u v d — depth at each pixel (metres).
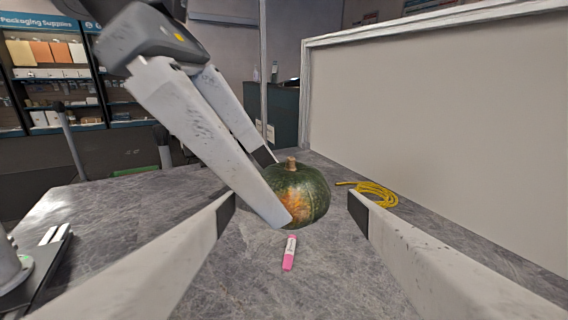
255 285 0.473
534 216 0.522
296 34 3.928
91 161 3.214
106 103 4.886
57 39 4.440
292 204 0.170
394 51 0.760
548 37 0.460
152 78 0.110
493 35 0.534
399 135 0.794
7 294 0.406
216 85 0.205
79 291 0.059
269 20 3.641
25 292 0.409
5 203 2.180
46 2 4.232
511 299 0.053
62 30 4.163
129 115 5.150
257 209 0.158
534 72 0.485
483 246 0.586
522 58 0.498
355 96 0.945
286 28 3.812
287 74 4.095
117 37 0.104
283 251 0.563
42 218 0.687
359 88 0.919
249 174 0.144
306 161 1.128
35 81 4.497
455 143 0.642
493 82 0.547
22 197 2.284
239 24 3.412
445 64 0.632
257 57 3.745
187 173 0.988
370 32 0.796
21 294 0.406
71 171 2.878
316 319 0.409
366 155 0.944
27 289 0.415
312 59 1.163
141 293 0.063
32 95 4.533
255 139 0.225
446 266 0.067
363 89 0.902
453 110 0.633
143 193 0.825
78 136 4.425
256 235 0.617
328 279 0.488
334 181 0.924
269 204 0.157
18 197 2.284
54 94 4.677
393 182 0.847
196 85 0.204
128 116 5.095
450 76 0.626
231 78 3.660
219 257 0.544
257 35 3.630
